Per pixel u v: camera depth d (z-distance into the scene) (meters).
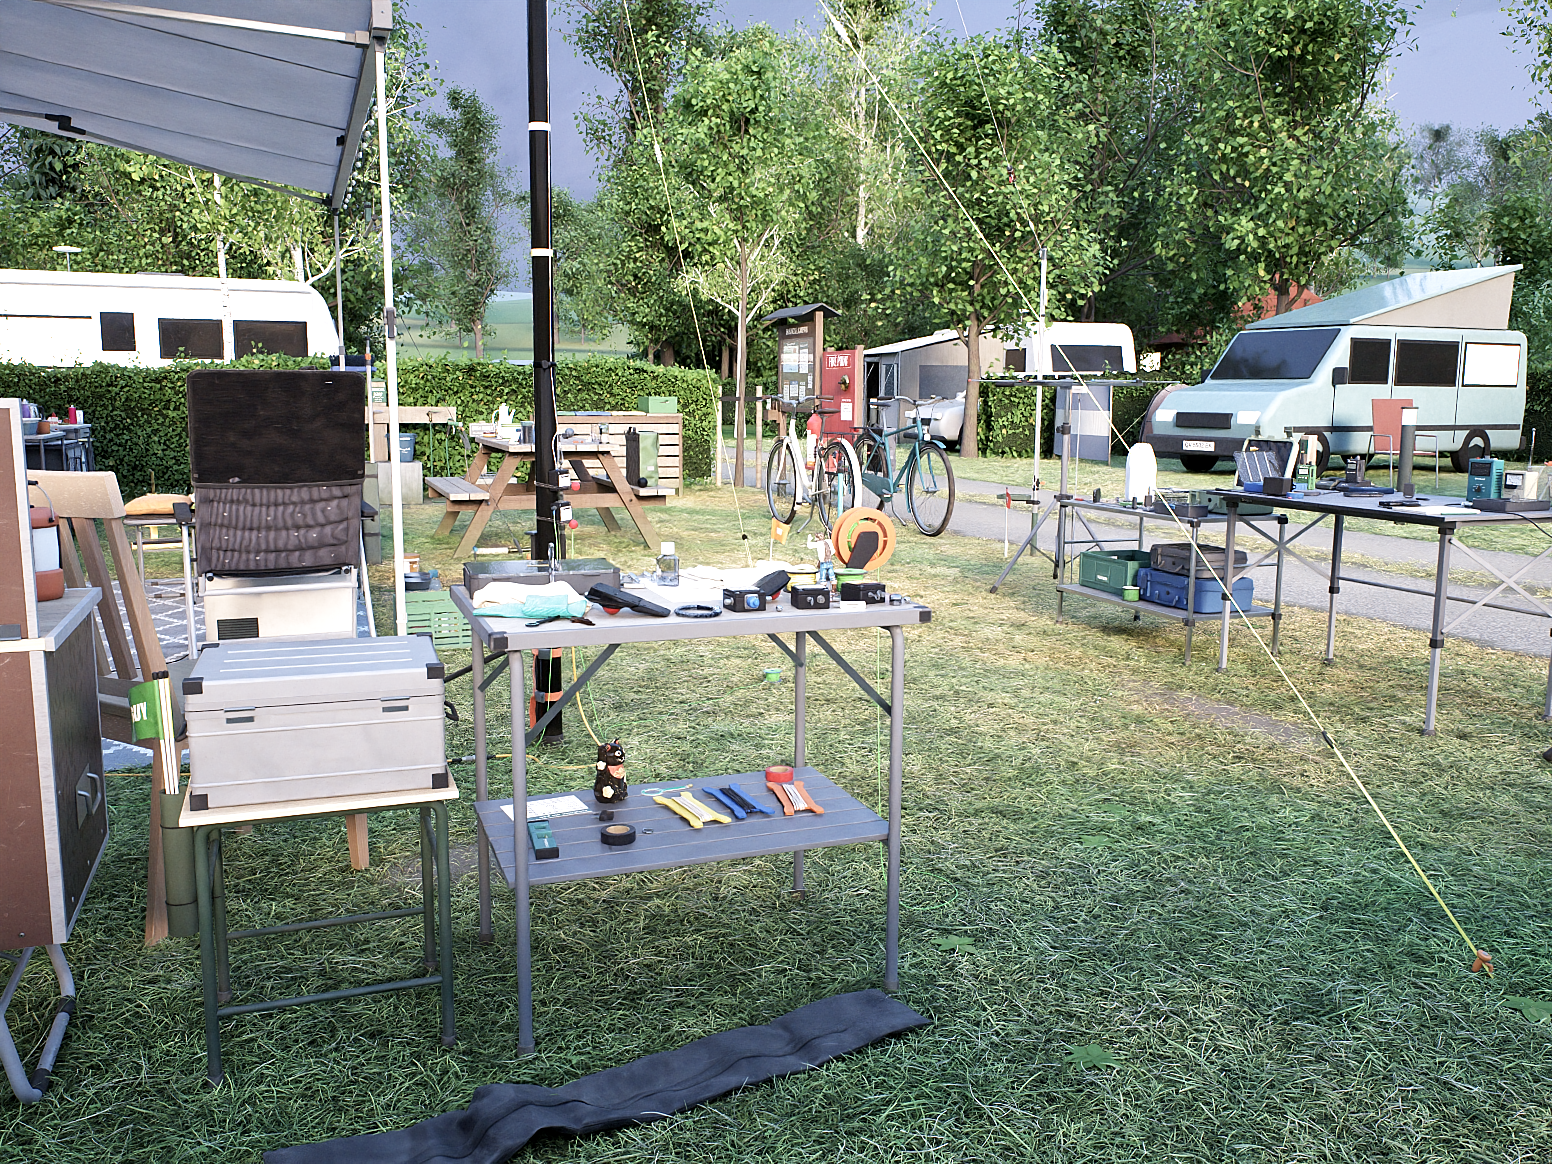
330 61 4.298
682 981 2.342
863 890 2.785
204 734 1.919
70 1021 2.169
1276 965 2.436
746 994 2.302
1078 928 2.587
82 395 11.538
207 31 4.126
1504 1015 2.244
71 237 33.348
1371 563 8.229
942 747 3.927
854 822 2.351
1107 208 29.888
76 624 1.975
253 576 4.539
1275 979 2.384
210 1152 1.824
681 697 4.523
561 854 2.178
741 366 14.047
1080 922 2.623
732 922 2.603
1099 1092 1.982
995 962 2.410
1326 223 26.276
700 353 45.231
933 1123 1.907
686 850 2.200
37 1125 1.887
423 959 2.431
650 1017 2.189
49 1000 2.229
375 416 12.253
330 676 1.970
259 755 1.951
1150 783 3.539
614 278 38.228
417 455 12.787
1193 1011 2.258
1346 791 3.487
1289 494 4.581
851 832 2.296
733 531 9.831
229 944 2.495
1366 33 26.005
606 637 1.999
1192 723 4.171
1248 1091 1.997
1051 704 4.427
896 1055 2.056
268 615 5.038
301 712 1.960
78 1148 1.821
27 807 1.811
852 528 2.567
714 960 2.448
